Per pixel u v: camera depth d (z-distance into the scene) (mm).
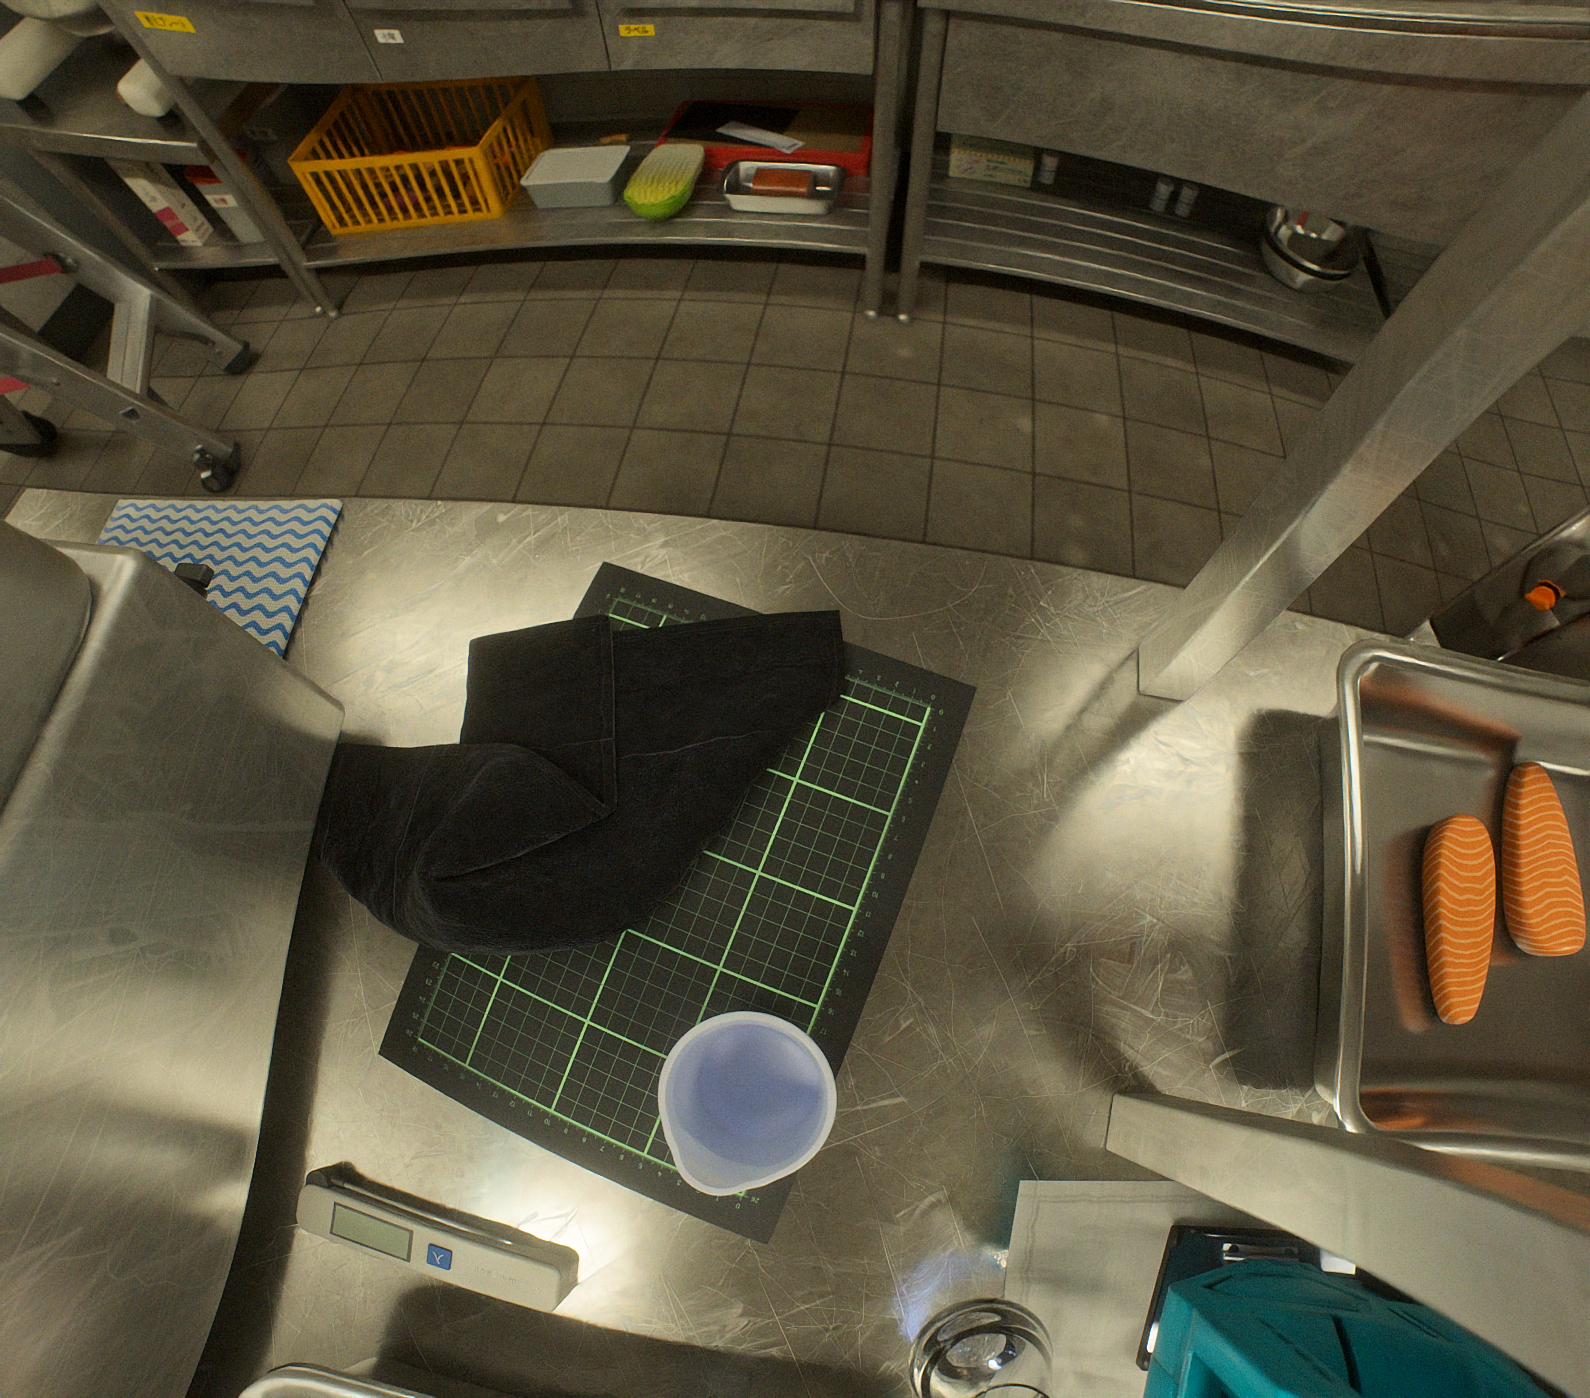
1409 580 1421
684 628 423
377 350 1633
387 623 433
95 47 1335
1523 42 822
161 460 1552
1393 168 991
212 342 1521
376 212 1553
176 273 1686
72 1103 216
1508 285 144
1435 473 1526
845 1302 317
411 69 1061
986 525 1438
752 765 382
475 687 411
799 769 402
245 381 1629
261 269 1791
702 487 1466
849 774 401
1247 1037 356
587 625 420
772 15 956
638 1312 313
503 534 451
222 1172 285
